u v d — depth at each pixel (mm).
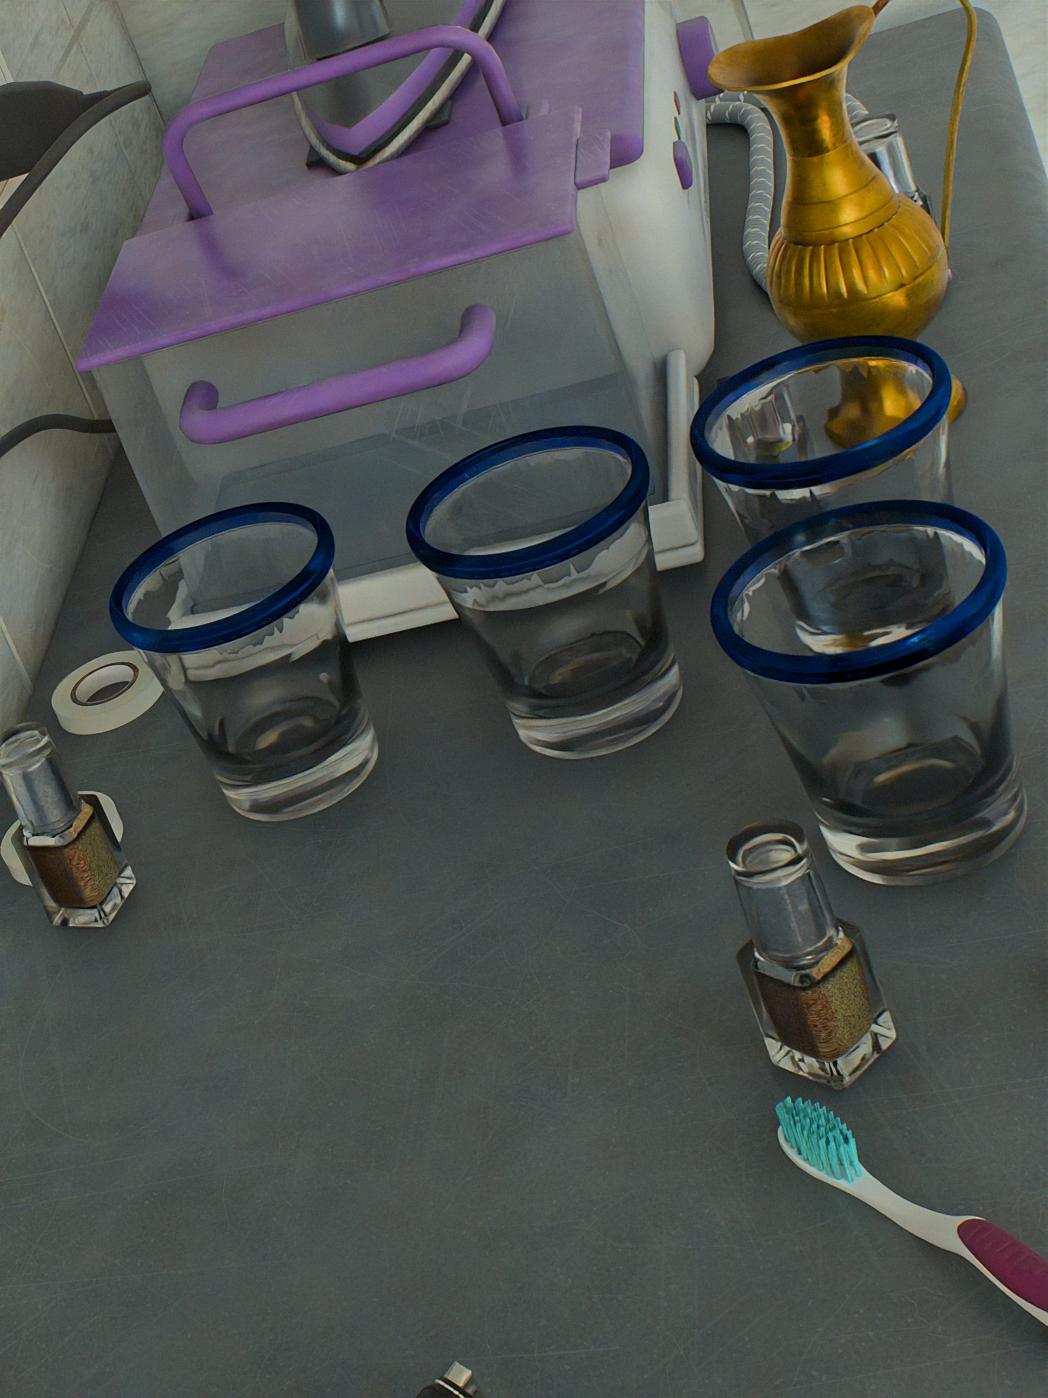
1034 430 982
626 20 1153
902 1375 643
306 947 887
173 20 1478
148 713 1063
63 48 1376
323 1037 842
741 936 804
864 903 795
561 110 1030
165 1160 822
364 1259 750
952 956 761
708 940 809
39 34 1345
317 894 910
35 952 949
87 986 918
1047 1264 636
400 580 1010
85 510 1238
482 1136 774
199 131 1254
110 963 924
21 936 961
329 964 874
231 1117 827
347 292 968
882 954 773
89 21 1430
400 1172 775
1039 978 739
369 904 894
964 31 1322
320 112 1126
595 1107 766
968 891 781
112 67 1449
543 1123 769
